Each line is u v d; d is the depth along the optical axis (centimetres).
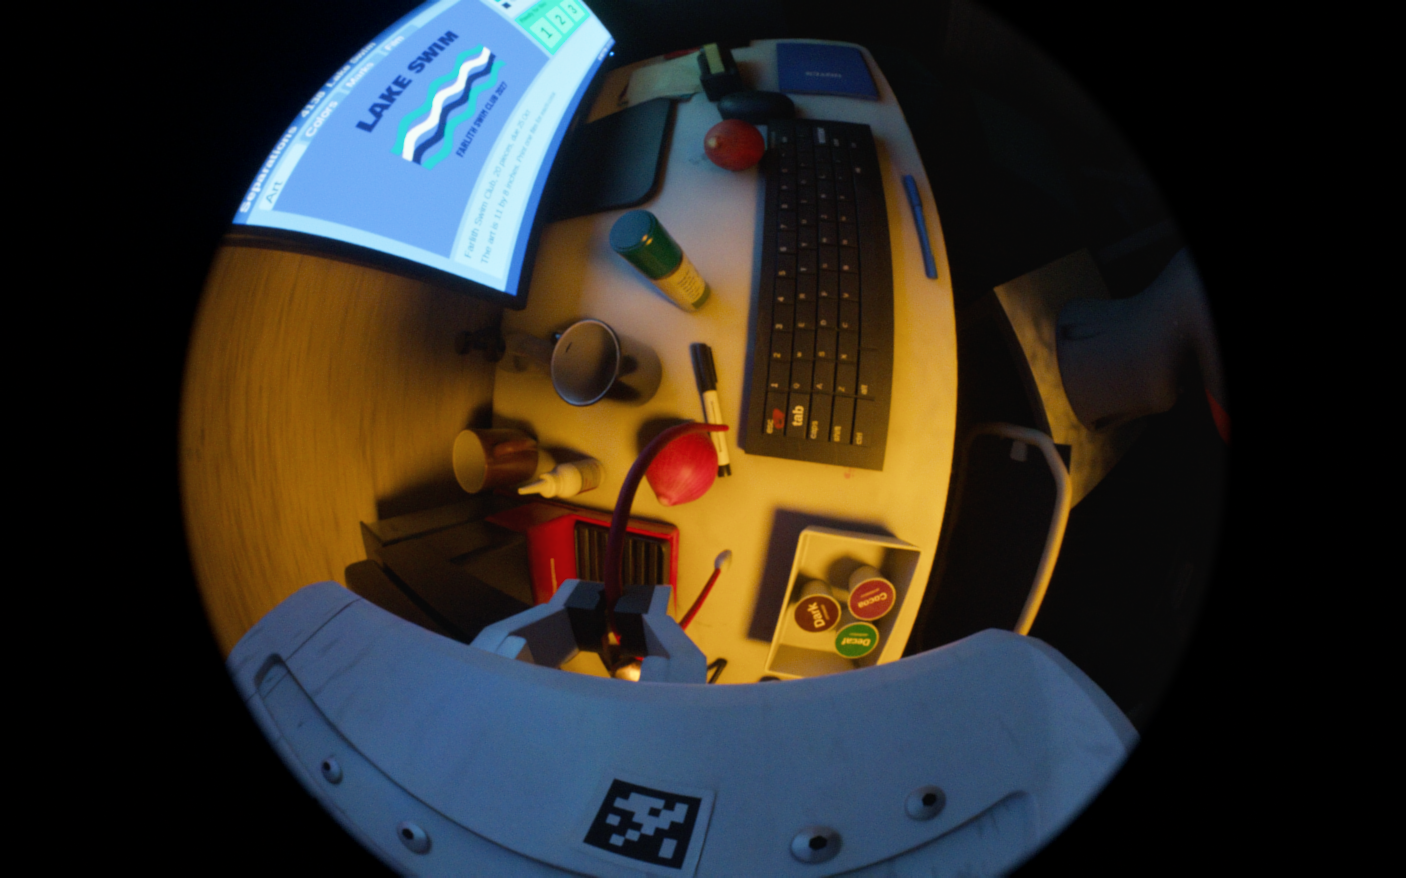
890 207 26.7
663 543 33.2
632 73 30.8
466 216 19.4
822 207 27.1
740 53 27.9
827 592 28.8
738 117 28.7
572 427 39.4
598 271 37.1
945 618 41.2
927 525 28.6
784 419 30.3
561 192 36.7
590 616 8.0
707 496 35.0
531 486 28.0
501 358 29.3
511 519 31.4
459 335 24.7
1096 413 24.3
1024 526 28.9
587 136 35.1
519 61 13.3
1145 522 47.5
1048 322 29.6
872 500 30.2
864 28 55.7
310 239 6.2
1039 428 34.4
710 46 22.7
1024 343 31.8
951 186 76.0
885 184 26.4
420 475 33.8
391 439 29.0
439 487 37.0
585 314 37.9
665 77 30.5
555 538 33.2
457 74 8.6
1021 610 25.3
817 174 26.6
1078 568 68.0
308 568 15.2
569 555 35.7
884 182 26.4
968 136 59.6
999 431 34.6
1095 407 24.0
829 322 28.2
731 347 33.2
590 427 38.6
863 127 24.2
